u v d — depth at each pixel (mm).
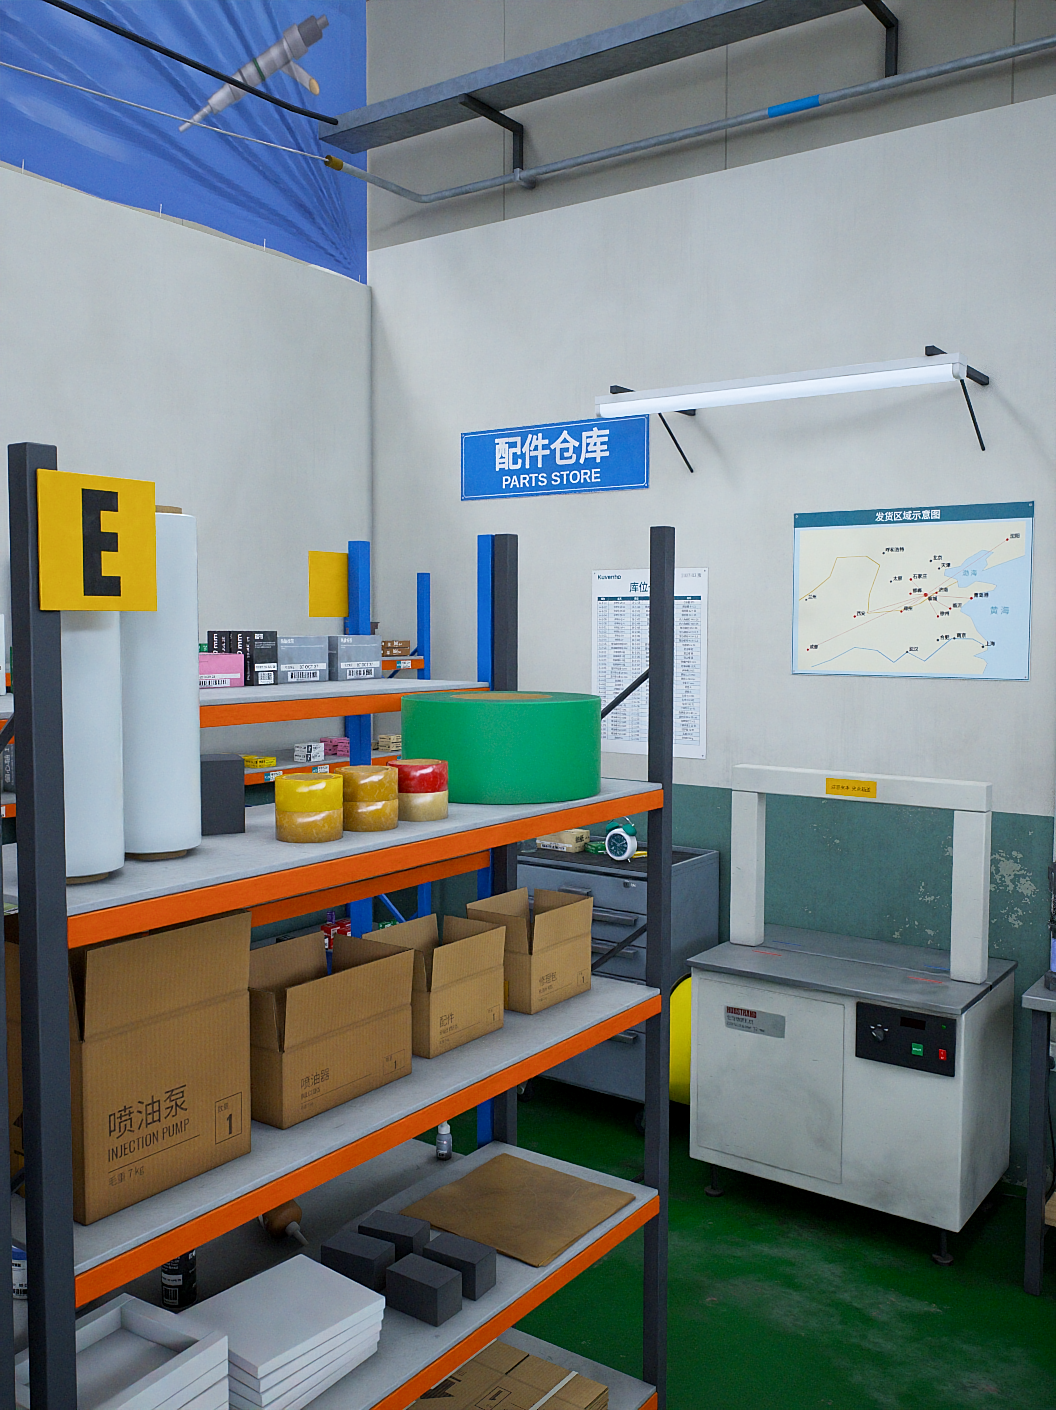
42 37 4079
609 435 4745
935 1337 3149
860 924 4267
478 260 5065
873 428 4155
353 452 5359
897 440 4110
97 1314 1871
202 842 1910
